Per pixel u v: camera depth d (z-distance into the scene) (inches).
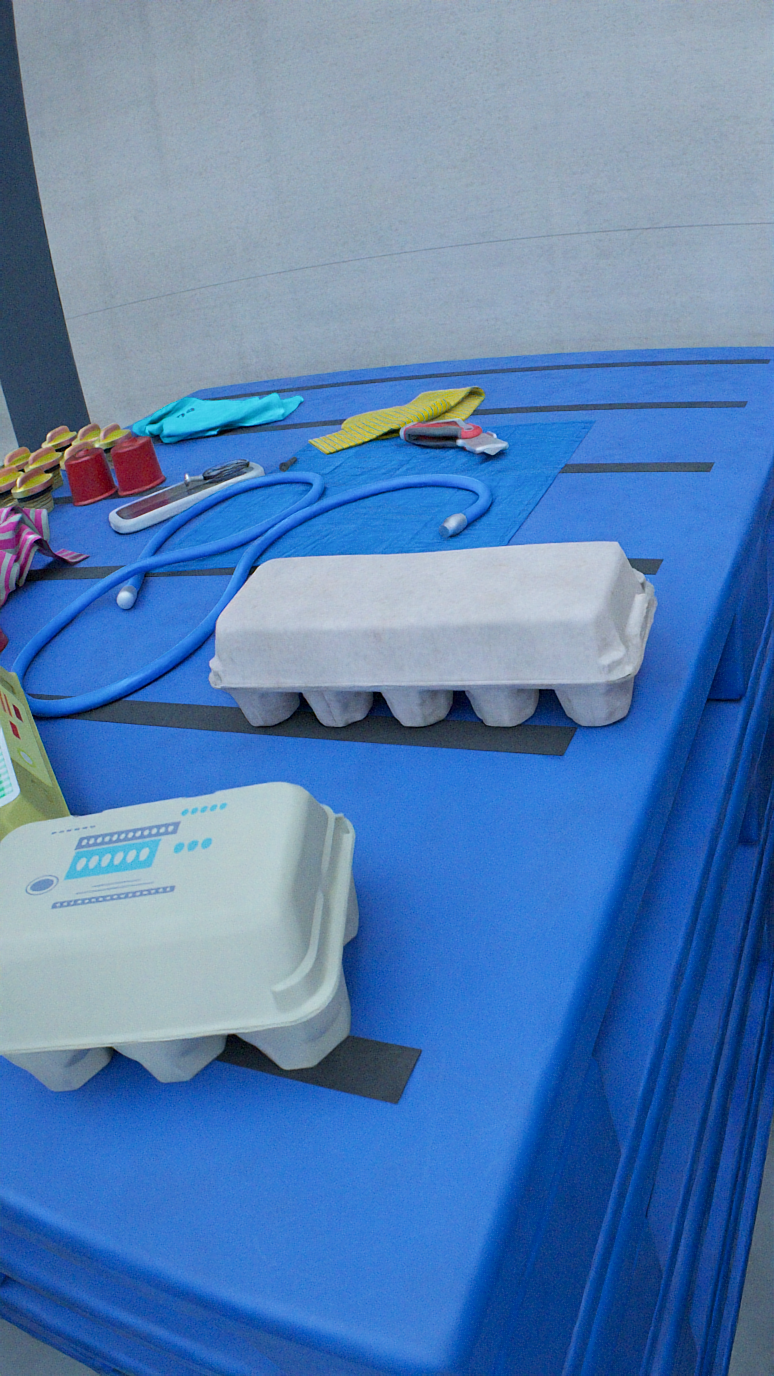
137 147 46.37
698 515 27.68
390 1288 9.15
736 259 46.89
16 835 11.85
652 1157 17.11
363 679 17.91
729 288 47.82
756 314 48.39
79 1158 10.20
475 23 41.22
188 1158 10.43
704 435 34.38
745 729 27.74
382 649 17.61
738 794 26.21
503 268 48.82
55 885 10.94
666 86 42.23
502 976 13.31
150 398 56.23
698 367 43.89
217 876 11.14
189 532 30.02
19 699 18.07
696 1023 25.12
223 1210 9.83
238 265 50.33
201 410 43.76
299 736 18.81
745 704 28.18
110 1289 13.34
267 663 17.92
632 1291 16.04
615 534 26.80
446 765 17.78
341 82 43.56
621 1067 17.47
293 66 43.14
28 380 56.48
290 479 33.15
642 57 41.50
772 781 34.16
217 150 46.26
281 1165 10.48
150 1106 11.07
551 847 15.69
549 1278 11.72
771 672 31.63
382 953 13.70
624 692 18.23
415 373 48.07
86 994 10.22
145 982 10.38
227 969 10.58
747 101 42.16
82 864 11.31
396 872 15.26
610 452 33.29
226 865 11.32
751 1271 29.80
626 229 46.78
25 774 14.42
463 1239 9.75
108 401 56.77
